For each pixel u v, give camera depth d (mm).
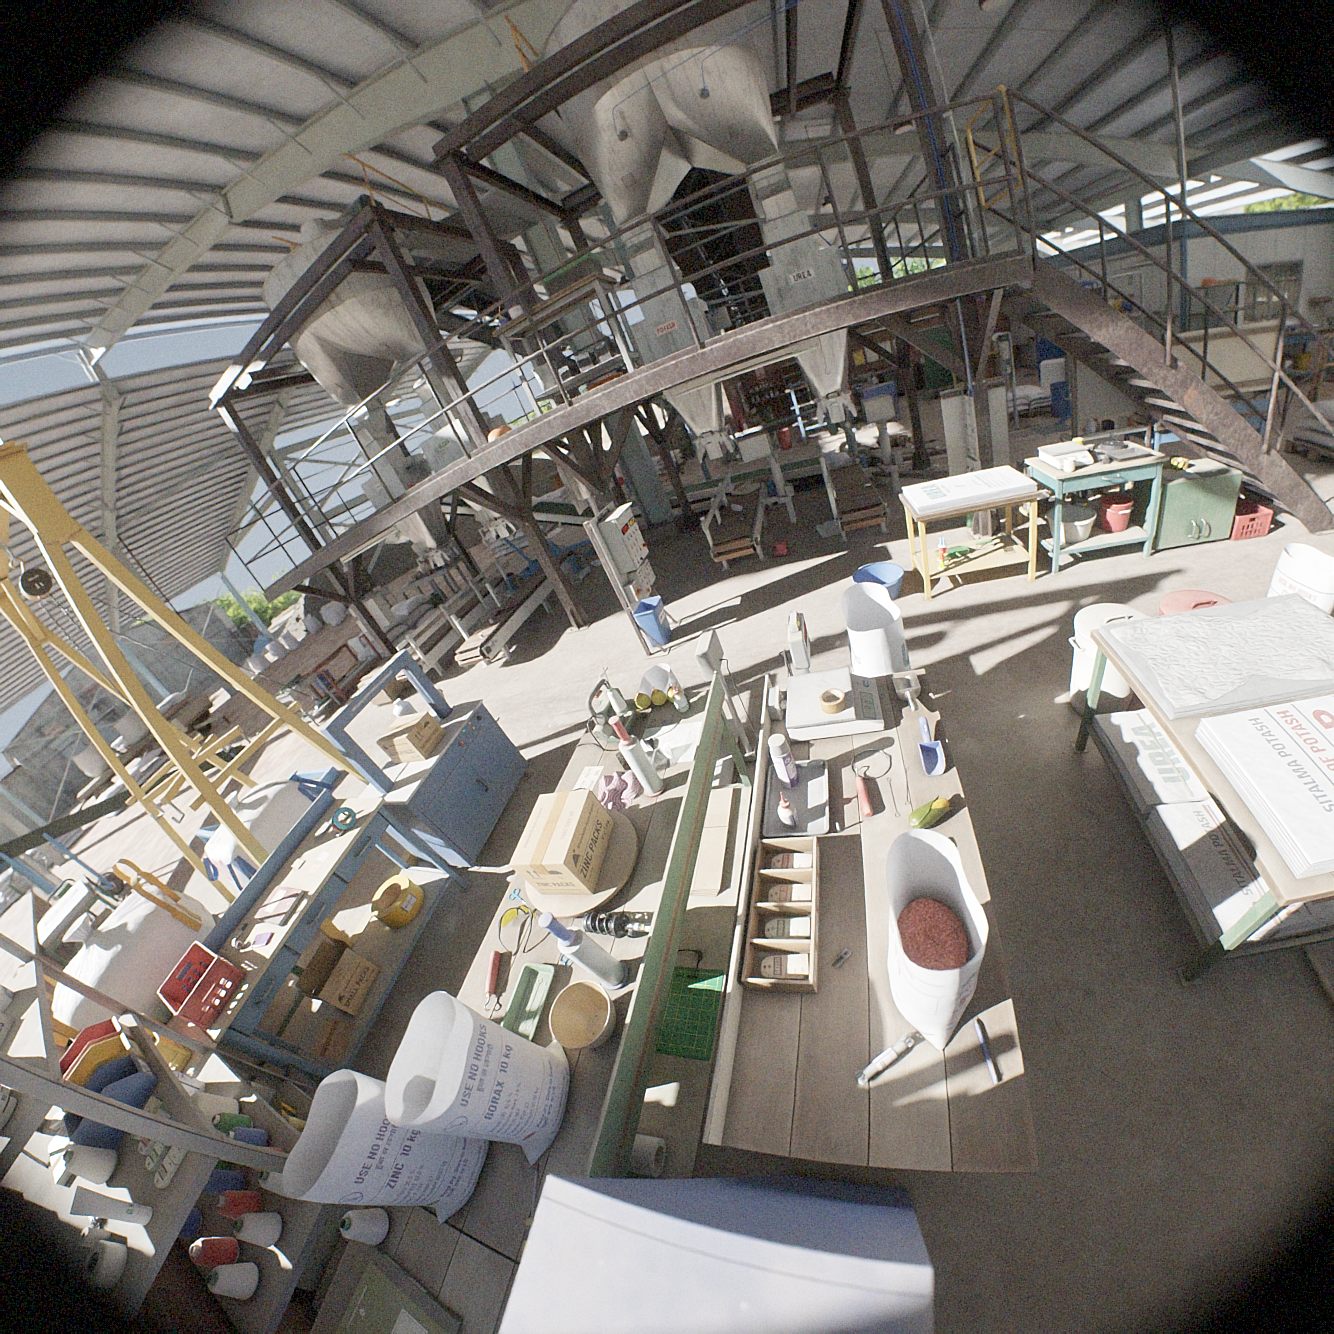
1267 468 2139
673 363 2834
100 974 1406
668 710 2185
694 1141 1251
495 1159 879
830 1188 874
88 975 1397
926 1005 720
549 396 3461
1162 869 1431
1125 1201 768
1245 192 6486
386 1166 673
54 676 2485
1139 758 1600
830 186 1986
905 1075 788
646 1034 1067
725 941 1835
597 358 3013
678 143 3279
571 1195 382
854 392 11189
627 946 1290
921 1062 795
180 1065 1234
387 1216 781
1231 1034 927
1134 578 2770
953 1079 744
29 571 1801
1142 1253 652
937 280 2168
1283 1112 699
